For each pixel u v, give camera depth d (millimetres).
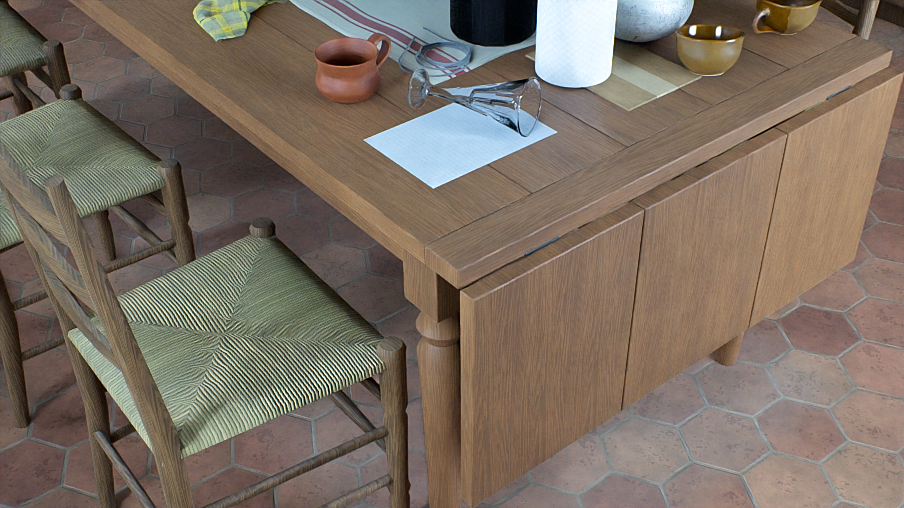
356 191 1551
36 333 2468
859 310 2517
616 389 1760
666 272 1686
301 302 1839
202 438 1615
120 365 1463
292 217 2816
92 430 1947
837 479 2122
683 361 1864
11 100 3107
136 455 2179
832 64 1842
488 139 1658
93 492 2106
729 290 1848
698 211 1661
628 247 1583
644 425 2237
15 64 2542
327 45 1765
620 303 1642
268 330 1794
